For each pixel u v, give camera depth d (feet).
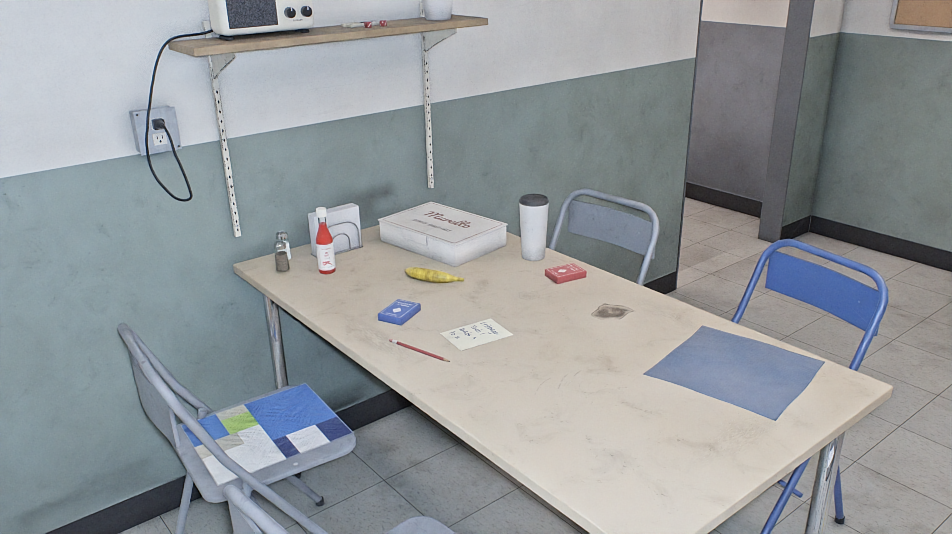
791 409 4.998
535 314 6.295
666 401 5.108
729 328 6.017
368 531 7.529
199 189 7.057
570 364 5.563
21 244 6.272
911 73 12.529
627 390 5.237
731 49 14.895
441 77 8.357
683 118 11.224
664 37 10.434
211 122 6.943
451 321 6.209
